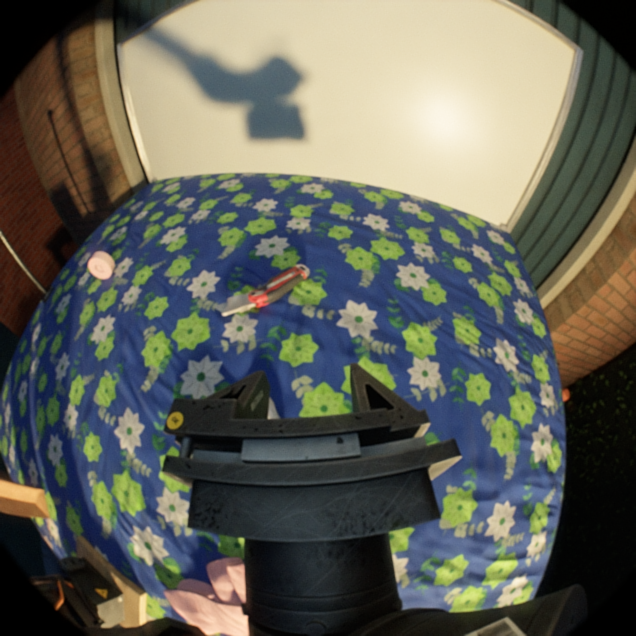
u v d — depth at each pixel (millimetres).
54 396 213
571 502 571
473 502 200
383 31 214
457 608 97
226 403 79
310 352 314
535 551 123
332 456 65
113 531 128
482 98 288
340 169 592
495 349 328
